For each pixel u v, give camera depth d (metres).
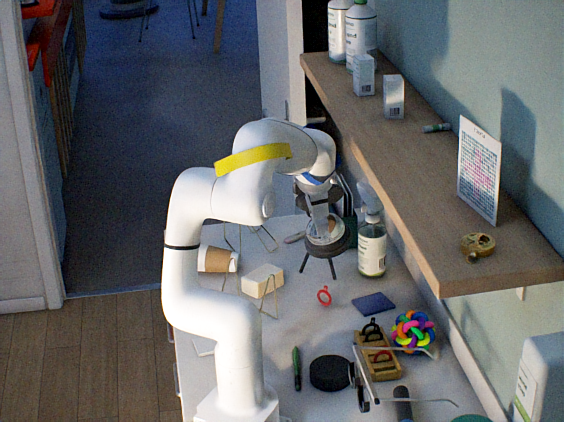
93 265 3.856
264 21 2.894
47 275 3.481
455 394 1.646
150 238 4.054
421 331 1.734
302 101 2.379
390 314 1.899
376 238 1.977
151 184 4.566
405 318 1.743
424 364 1.736
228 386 1.491
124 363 3.213
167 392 3.055
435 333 1.828
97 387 3.089
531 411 1.163
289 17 2.270
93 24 7.542
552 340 1.163
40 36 3.907
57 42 4.161
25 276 3.483
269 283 1.988
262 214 1.410
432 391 1.659
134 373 3.158
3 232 3.383
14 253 3.430
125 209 4.326
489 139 1.272
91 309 3.544
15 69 3.093
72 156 4.948
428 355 1.762
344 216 2.164
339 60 2.013
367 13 1.881
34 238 3.416
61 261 3.851
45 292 3.529
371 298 1.948
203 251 2.058
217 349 1.481
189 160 4.814
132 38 7.048
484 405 1.596
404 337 1.741
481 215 1.339
